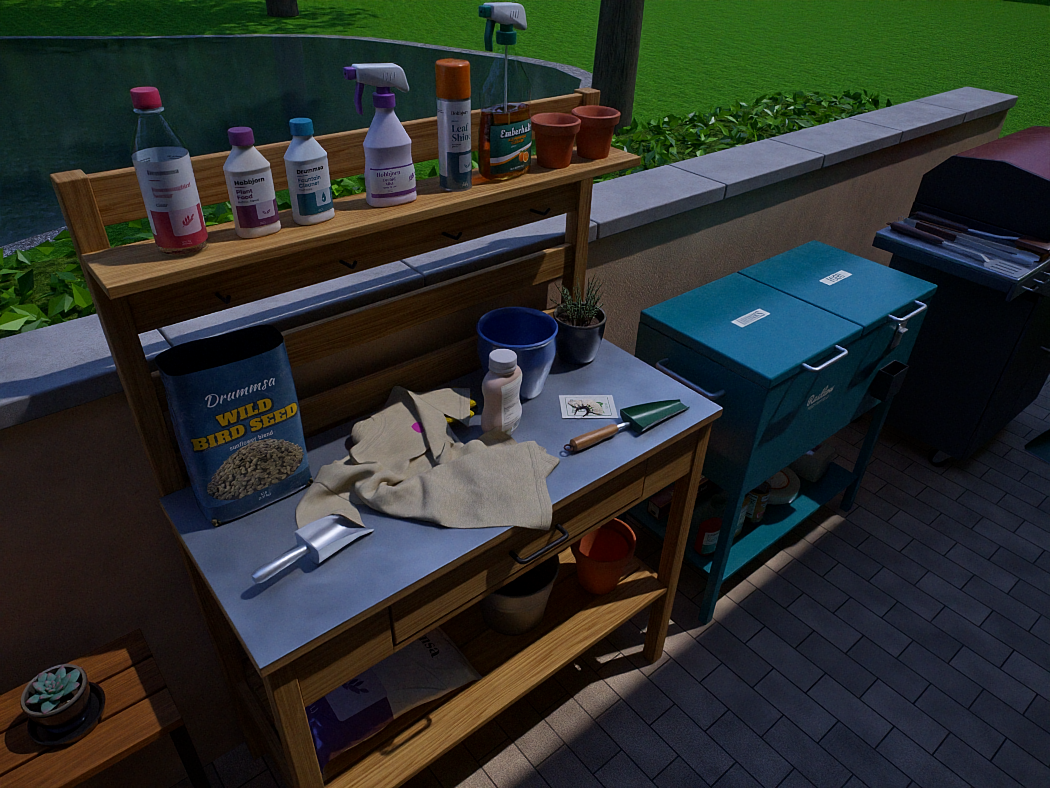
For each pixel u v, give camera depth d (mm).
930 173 2392
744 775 1781
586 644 1700
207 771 1749
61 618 1331
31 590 1269
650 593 1830
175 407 1087
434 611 1238
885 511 2567
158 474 1254
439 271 1504
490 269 1551
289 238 1087
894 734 1881
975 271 2126
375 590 1124
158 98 926
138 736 1169
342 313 1373
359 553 1185
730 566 2115
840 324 1863
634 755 1814
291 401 1200
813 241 2308
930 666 2052
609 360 1696
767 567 2336
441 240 1426
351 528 1229
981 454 2851
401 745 1488
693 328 1822
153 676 1257
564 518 1371
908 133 2568
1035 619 2199
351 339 1396
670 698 1945
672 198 1903
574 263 1692
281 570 1151
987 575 2337
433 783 1742
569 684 1970
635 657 2046
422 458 1381
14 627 1280
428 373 1567
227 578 1134
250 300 1226
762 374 1659
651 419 1509
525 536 1313
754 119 3171
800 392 1795
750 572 2316
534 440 1441
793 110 3471
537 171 1379
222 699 1694
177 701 1606
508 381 1362
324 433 1439
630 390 1596
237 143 1012
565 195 1585
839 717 1916
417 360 1536
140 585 1407
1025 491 2679
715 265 2193
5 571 1223
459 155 1239
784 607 2207
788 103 3708
